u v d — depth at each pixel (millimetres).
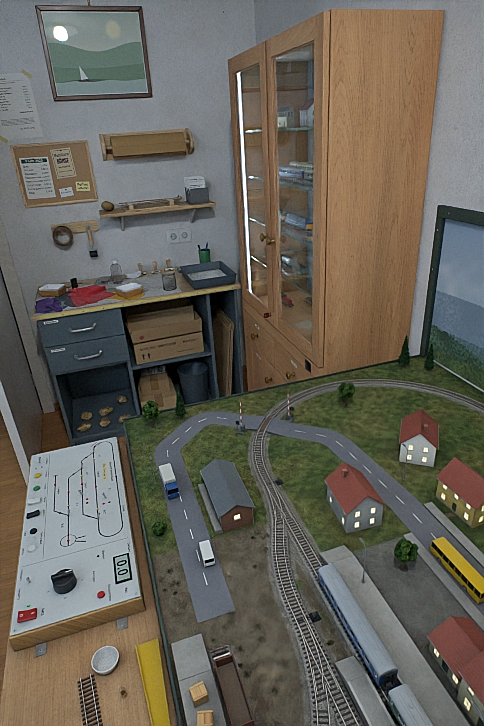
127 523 1123
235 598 887
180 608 875
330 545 985
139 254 2929
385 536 998
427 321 1658
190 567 956
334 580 846
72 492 1233
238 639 815
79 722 784
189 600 889
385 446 1271
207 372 3040
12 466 2659
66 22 2336
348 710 701
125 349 2576
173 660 789
